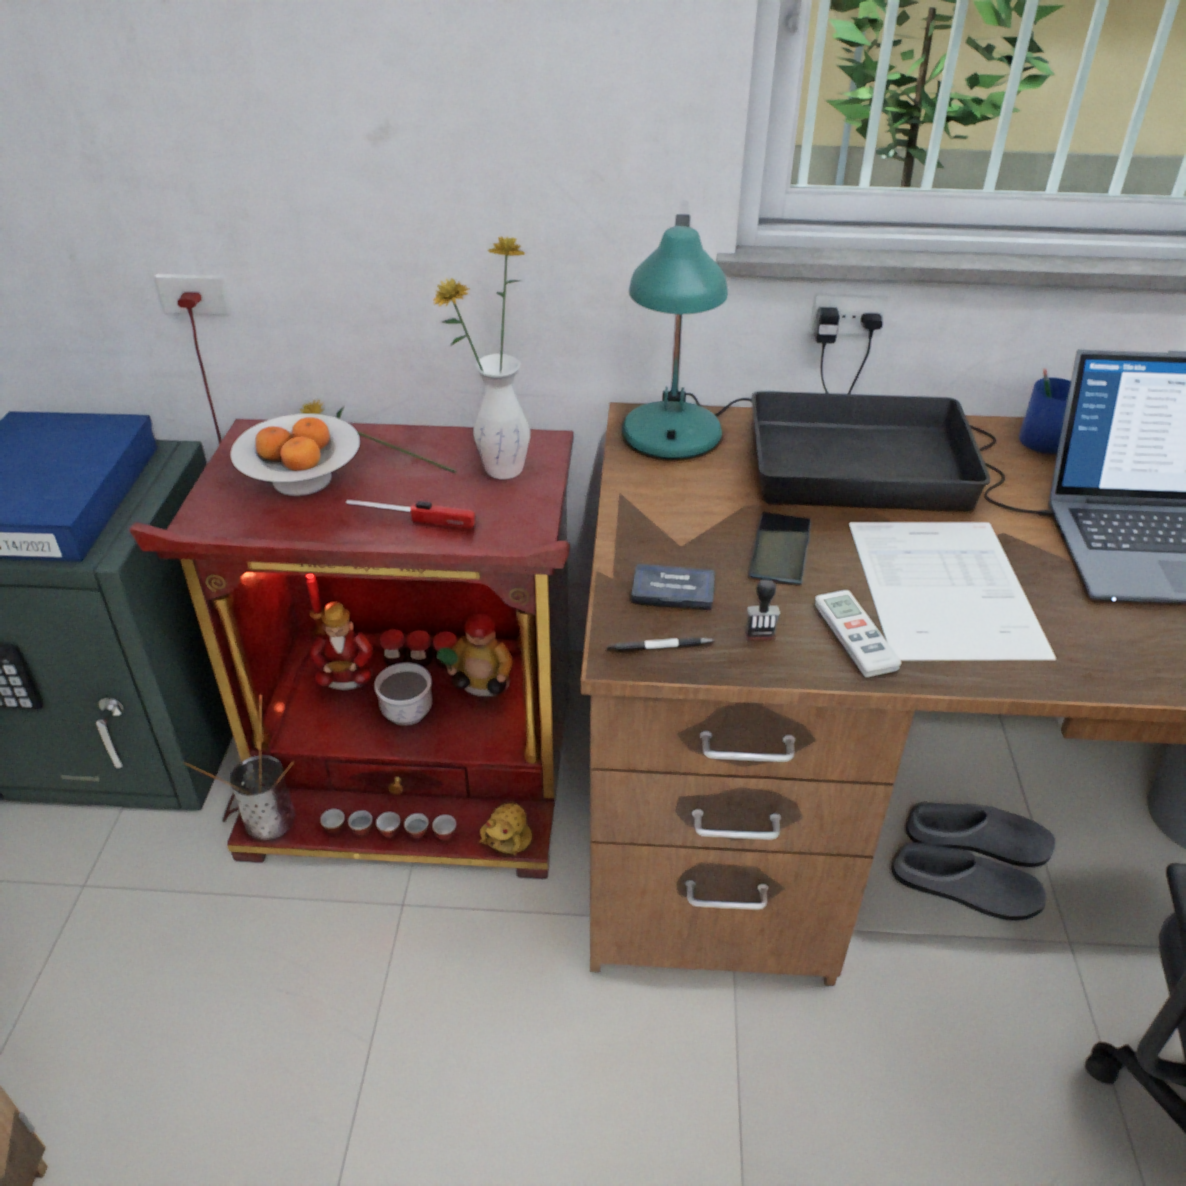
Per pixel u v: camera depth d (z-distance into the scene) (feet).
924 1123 5.491
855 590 4.911
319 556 5.476
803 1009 5.970
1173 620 4.760
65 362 6.503
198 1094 5.589
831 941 5.644
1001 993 6.047
